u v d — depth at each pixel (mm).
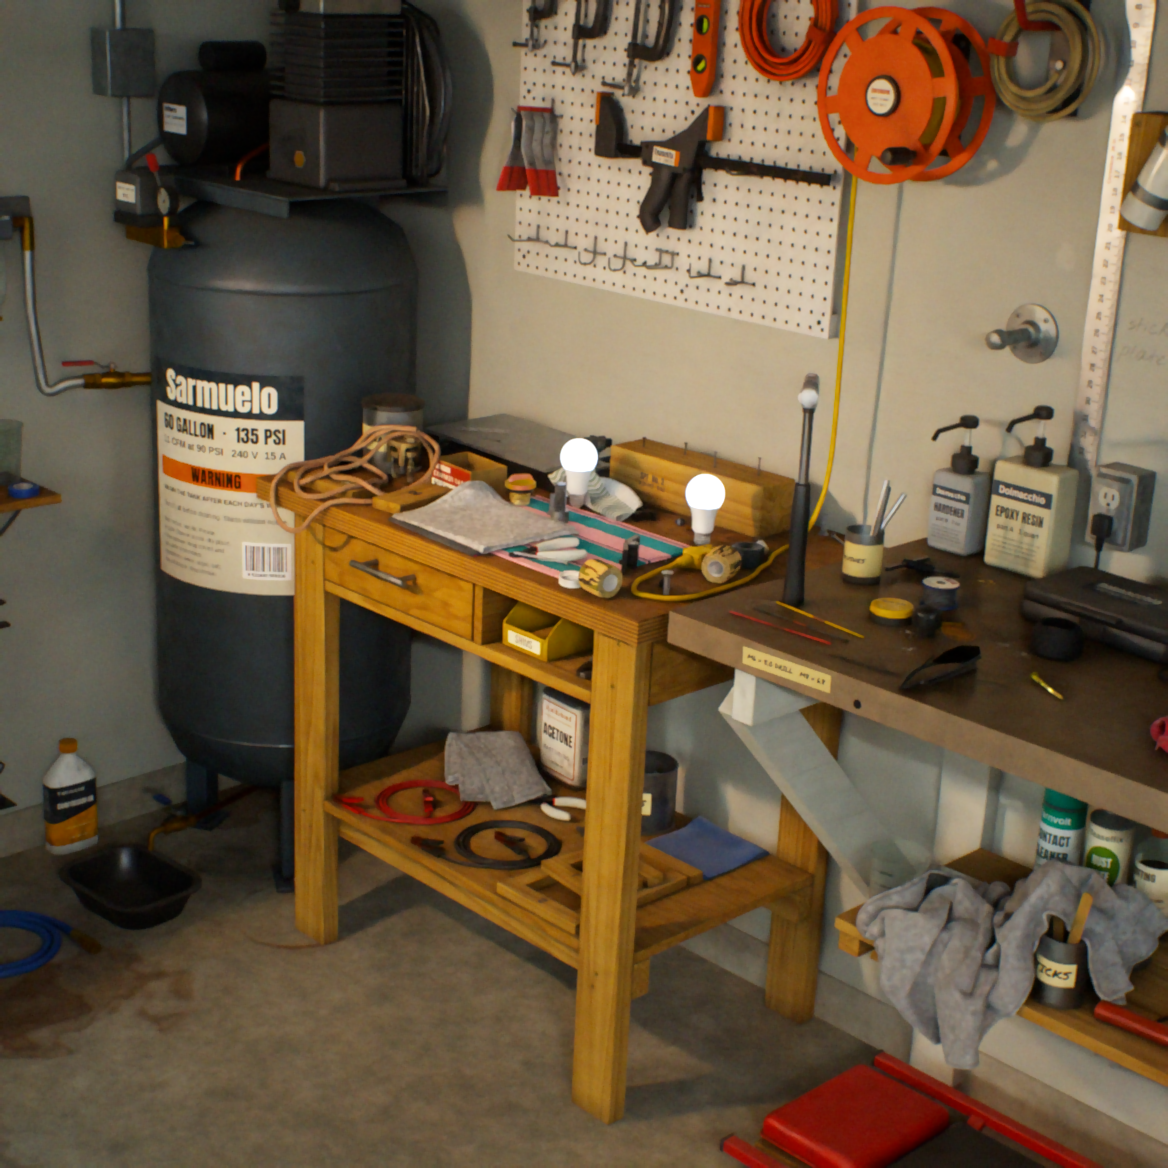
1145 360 2815
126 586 4030
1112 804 2251
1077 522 2949
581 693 3028
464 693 4106
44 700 3964
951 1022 2724
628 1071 3338
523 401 3798
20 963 3562
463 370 3910
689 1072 3343
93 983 3533
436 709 4187
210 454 3639
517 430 3667
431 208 3886
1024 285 2937
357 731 3861
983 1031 2739
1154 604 2664
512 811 3594
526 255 3677
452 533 3111
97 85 3673
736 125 3249
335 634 3518
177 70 3803
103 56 3639
